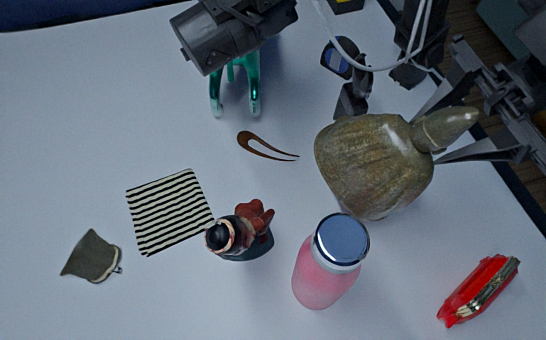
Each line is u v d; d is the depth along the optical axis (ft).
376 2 2.724
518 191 1.997
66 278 1.700
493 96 1.183
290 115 2.198
